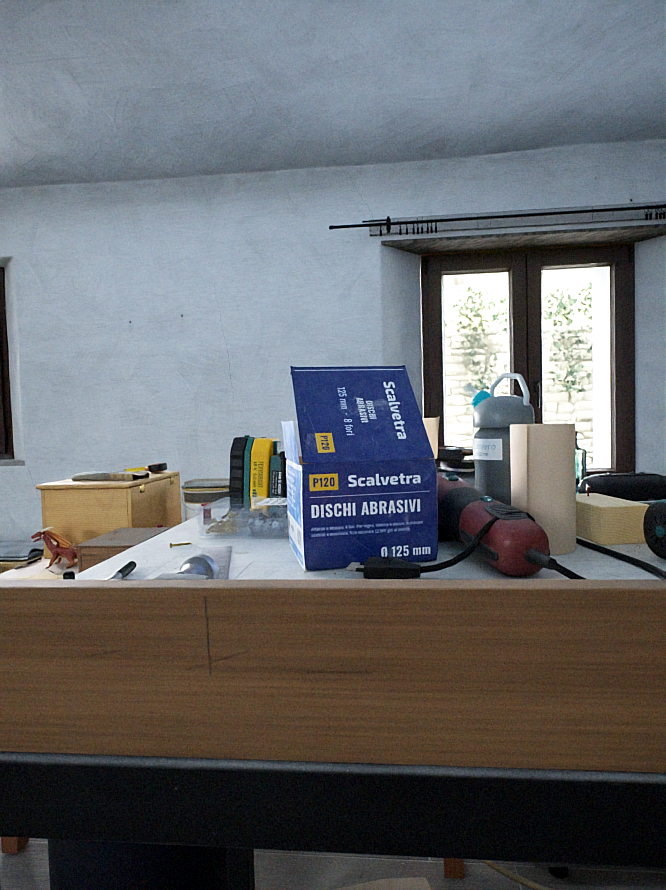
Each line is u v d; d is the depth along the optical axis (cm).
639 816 29.9
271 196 304.4
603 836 30.2
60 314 319.6
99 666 33.1
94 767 32.9
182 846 102.5
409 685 31.3
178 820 32.5
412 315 320.2
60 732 33.5
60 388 321.3
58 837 33.4
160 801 32.6
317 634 31.7
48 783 33.2
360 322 302.9
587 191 288.6
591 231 289.5
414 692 31.3
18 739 33.8
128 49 202.1
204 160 289.0
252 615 32.0
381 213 299.4
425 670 31.2
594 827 30.2
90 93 227.2
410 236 298.5
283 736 32.2
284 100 236.6
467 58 213.8
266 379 309.6
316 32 195.2
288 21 189.2
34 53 202.7
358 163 297.1
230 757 32.5
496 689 30.8
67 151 277.9
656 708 30.0
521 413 69.9
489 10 188.8
